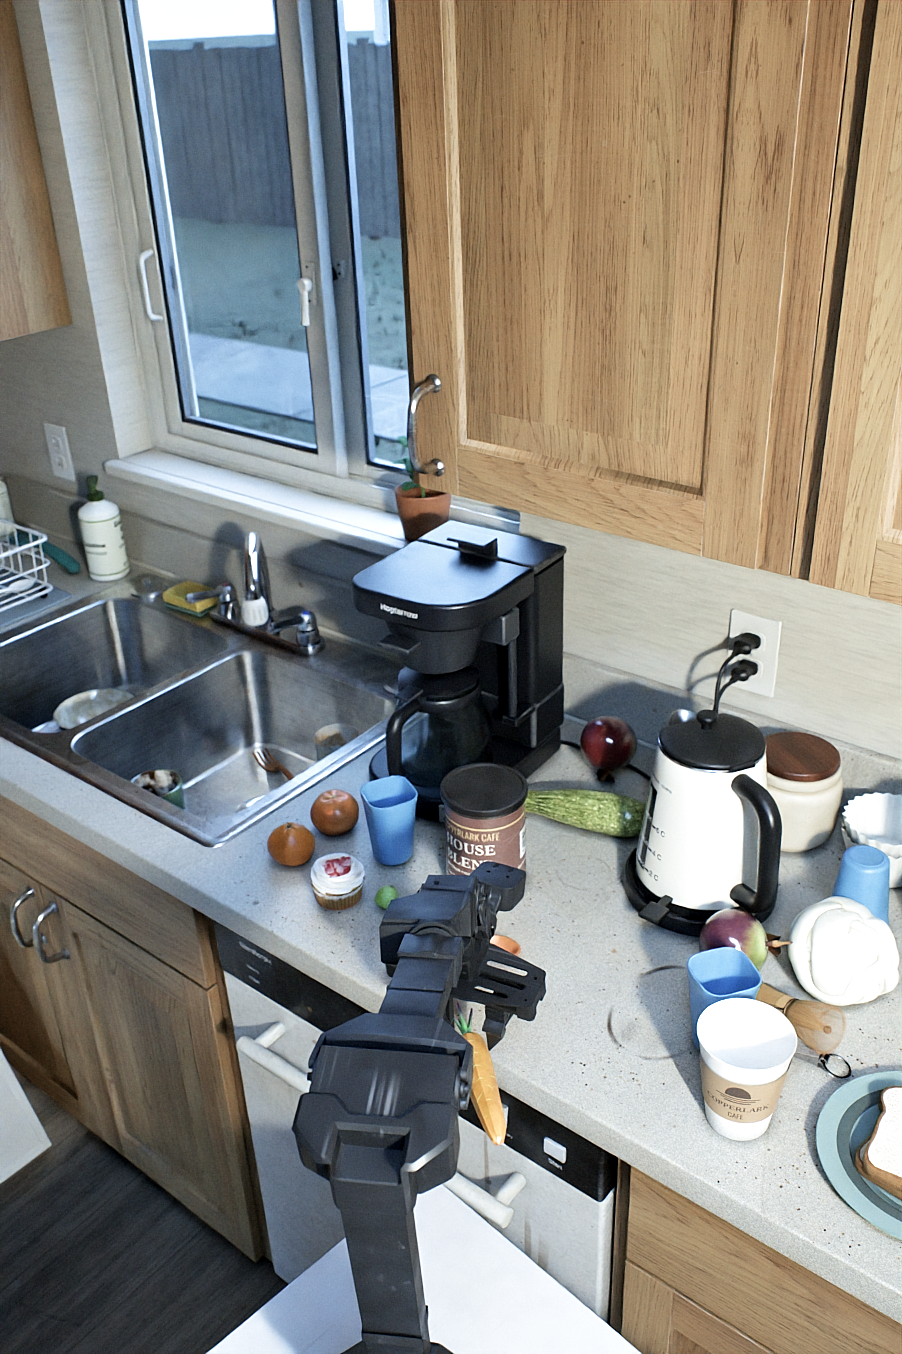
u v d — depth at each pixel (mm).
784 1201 1083
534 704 1645
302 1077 1478
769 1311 1157
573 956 1372
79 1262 2074
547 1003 1309
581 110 1083
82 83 2068
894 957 1258
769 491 1132
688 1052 1241
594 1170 1249
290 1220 1797
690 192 1051
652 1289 1265
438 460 1359
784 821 1485
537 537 1756
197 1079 1808
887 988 1263
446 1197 1189
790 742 1520
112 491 2409
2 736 1844
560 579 1605
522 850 1451
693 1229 1180
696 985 1193
